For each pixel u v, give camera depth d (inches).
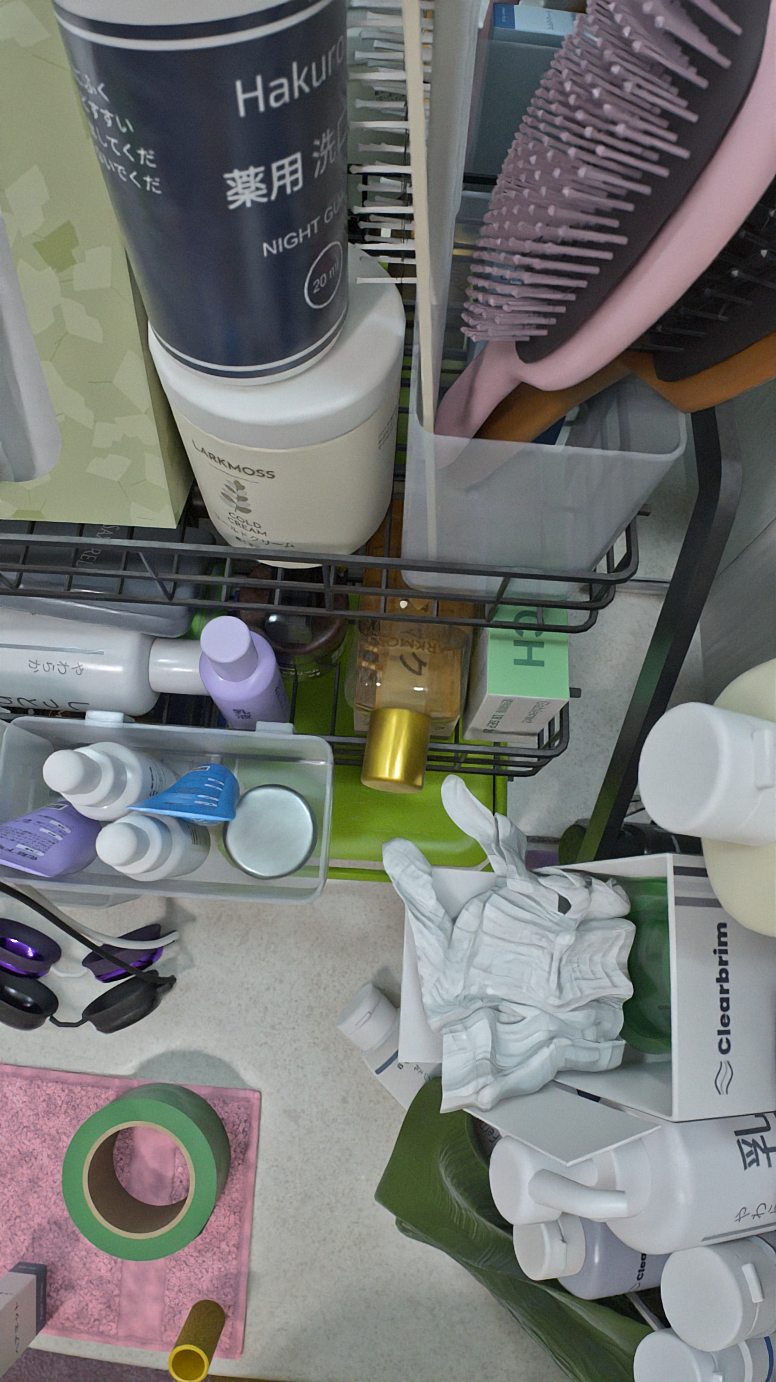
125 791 10.73
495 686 11.62
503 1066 9.19
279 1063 19.04
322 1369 16.73
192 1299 16.99
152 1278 17.11
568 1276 12.13
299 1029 19.32
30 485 10.18
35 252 7.66
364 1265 17.59
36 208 7.29
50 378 8.89
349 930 20.15
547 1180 7.75
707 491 8.04
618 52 4.24
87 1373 26.10
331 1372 16.72
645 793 6.36
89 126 5.53
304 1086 18.89
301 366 7.94
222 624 10.84
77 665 12.59
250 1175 18.01
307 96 5.24
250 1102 18.56
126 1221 16.29
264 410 8.00
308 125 5.48
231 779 11.77
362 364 8.24
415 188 5.61
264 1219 17.84
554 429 11.71
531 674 11.70
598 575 9.65
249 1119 18.43
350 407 8.22
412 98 4.93
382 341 8.35
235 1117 18.42
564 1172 8.09
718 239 4.38
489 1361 16.93
